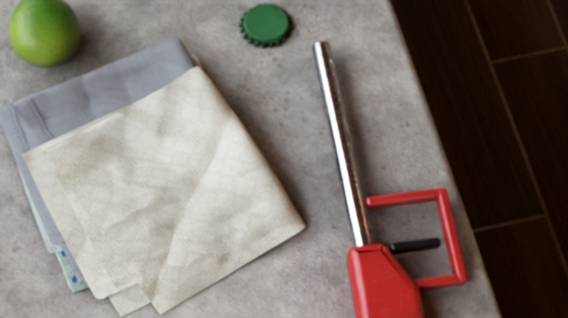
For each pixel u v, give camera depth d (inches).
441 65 61.29
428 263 21.39
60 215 21.11
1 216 21.70
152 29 22.80
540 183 59.35
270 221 21.15
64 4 21.54
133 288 21.12
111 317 21.13
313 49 22.11
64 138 21.46
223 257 21.22
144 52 21.73
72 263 21.18
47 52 21.39
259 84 22.44
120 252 20.99
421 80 61.04
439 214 21.29
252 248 21.30
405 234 21.55
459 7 62.30
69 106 21.59
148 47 21.79
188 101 21.28
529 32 61.86
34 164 21.33
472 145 59.97
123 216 21.03
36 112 21.46
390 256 20.58
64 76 22.52
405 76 22.48
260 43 22.61
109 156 21.26
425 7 62.30
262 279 21.32
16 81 22.50
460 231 21.56
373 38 22.72
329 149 22.05
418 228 21.58
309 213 21.68
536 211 58.92
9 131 21.82
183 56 21.75
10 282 21.33
